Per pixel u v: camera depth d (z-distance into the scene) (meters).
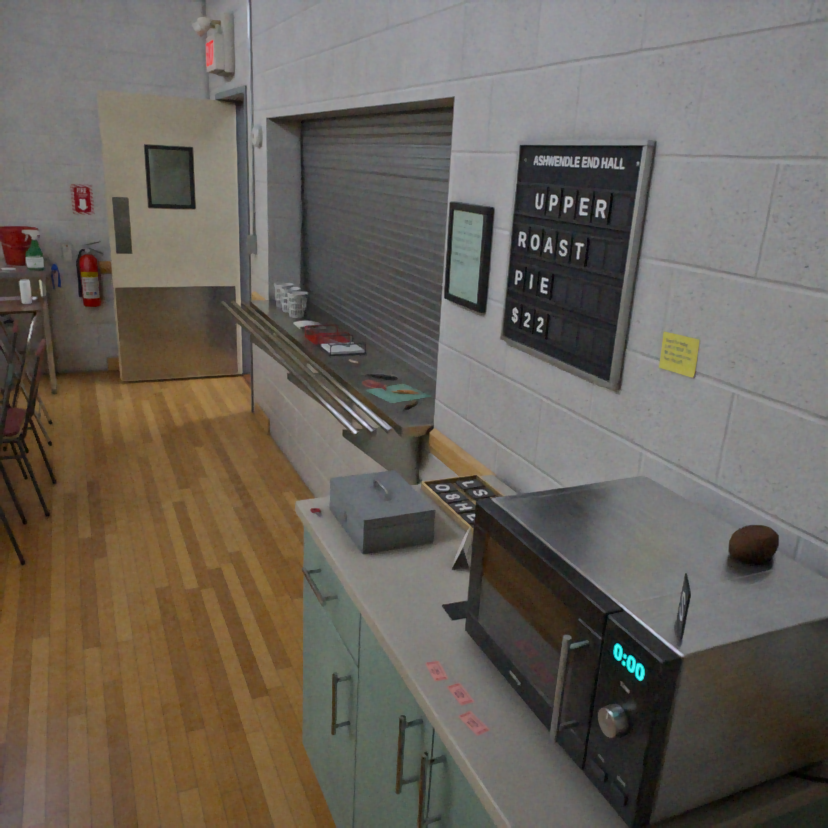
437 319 3.049
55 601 3.045
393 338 3.512
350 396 2.876
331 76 3.248
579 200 1.731
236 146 5.666
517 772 1.129
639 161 1.551
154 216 5.573
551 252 1.850
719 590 1.097
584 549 1.194
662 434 1.577
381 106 2.874
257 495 4.078
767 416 1.331
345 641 1.737
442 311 2.469
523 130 1.948
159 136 5.419
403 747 1.344
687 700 0.976
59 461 4.377
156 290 5.743
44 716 2.436
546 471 1.989
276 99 4.082
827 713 1.129
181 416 5.219
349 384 3.025
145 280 5.690
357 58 2.955
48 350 5.413
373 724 1.602
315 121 4.167
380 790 1.598
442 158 2.826
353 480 1.902
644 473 1.639
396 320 3.452
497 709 1.257
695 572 1.144
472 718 1.232
